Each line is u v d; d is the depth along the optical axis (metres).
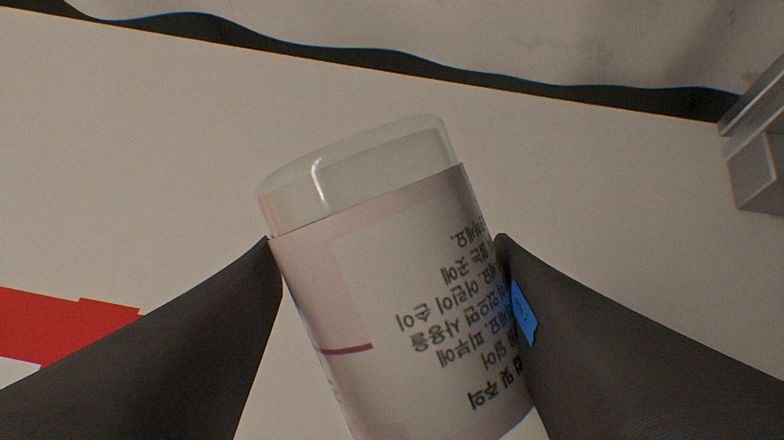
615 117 0.352
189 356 0.060
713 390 0.051
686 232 0.305
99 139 0.327
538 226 0.303
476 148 0.334
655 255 0.296
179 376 0.056
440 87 0.362
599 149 0.336
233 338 0.070
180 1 0.386
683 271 0.291
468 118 0.347
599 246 0.297
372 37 0.372
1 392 0.051
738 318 0.277
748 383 0.053
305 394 0.248
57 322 0.263
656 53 0.339
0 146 0.321
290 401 0.246
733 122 0.332
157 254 0.285
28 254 0.283
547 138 0.340
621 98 1.550
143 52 0.370
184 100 0.347
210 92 0.352
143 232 0.292
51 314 0.265
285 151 0.327
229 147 0.327
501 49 0.351
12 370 0.250
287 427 0.240
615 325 0.065
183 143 0.327
